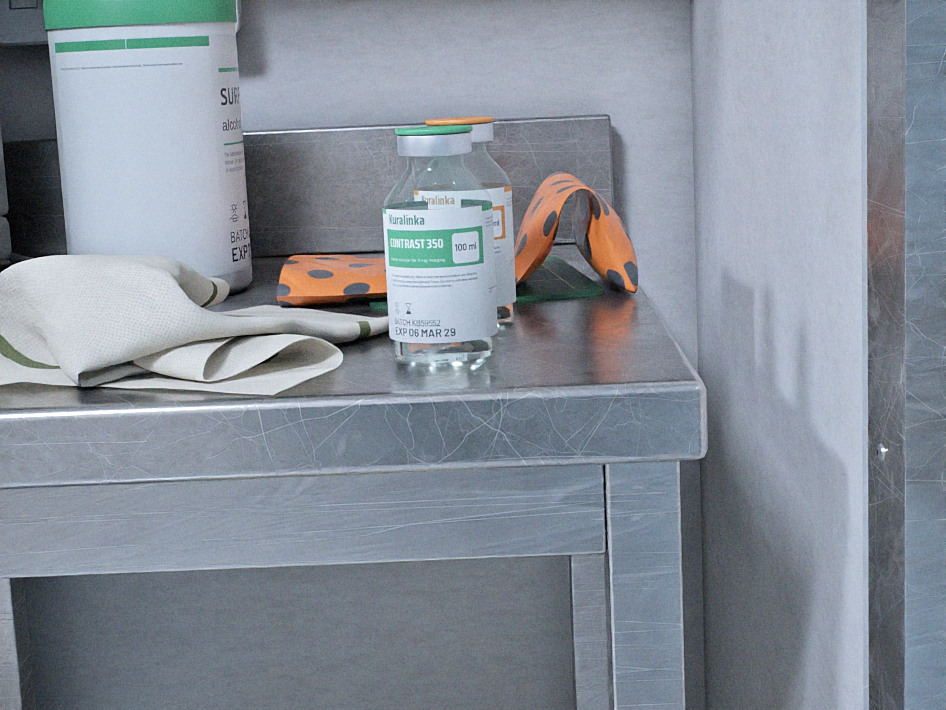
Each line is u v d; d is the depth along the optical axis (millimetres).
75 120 946
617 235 904
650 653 716
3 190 1091
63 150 962
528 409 676
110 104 934
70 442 680
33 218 1164
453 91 1173
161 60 932
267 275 1070
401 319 729
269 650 1248
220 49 958
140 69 930
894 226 539
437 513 708
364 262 961
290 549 712
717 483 1124
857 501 677
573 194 992
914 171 522
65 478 683
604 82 1171
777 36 817
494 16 1163
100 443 680
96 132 940
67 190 966
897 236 536
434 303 720
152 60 931
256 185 1159
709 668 1216
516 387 679
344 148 1154
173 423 679
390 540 711
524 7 1162
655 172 1182
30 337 776
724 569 1106
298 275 923
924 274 528
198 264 959
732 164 989
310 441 680
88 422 679
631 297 905
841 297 692
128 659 1250
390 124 1153
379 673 1251
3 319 773
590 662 1169
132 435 680
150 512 709
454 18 1164
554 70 1170
